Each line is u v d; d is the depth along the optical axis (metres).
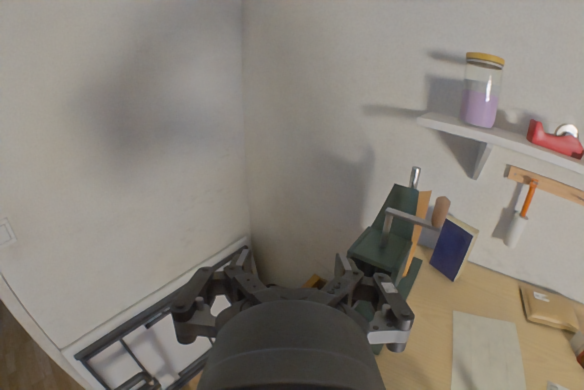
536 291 0.564
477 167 0.580
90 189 0.704
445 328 0.540
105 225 0.782
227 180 1.226
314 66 0.862
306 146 1.028
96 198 0.730
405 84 0.701
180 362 1.112
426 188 0.791
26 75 0.420
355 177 0.947
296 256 1.324
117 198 0.798
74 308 0.721
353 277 0.174
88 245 0.739
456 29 0.533
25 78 0.421
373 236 0.530
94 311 0.797
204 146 1.054
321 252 1.204
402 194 0.545
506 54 0.476
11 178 0.469
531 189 0.527
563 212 0.508
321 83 0.875
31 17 0.358
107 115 0.679
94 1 0.484
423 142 0.741
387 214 0.460
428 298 0.636
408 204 0.534
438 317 0.573
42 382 0.895
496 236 0.682
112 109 0.686
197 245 1.186
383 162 0.855
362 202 0.969
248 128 1.185
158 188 0.932
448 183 0.736
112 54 0.613
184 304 0.130
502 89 0.525
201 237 1.194
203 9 0.795
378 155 0.857
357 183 0.951
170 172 0.957
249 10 0.909
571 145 0.364
